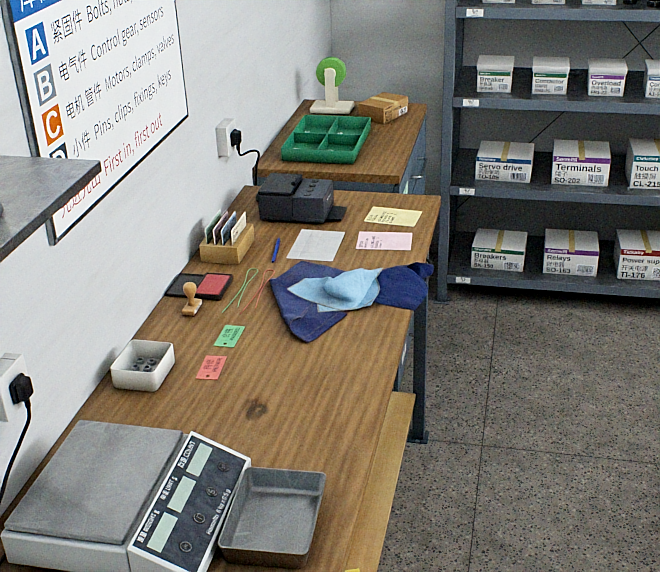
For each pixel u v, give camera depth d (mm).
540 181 3749
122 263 2058
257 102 2984
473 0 3468
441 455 3123
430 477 3028
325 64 3357
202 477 1611
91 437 1668
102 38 1853
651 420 3255
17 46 1551
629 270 3840
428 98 4039
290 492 1656
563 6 3341
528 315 3898
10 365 1572
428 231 2578
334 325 2156
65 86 1721
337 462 1730
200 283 2331
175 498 1550
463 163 3942
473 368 3567
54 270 1758
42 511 1503
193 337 2128
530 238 4217
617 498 2916
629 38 3747
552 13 3327
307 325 2152
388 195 2802
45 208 1312
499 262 3945
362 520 2581
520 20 3798
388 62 3995
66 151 1743
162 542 1470
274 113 3193
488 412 3323
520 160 3700
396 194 2807
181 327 2168
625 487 2959
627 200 3615
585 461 3075
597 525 2816
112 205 1985
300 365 2015
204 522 1535
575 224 4191
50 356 1768
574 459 3085
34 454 1736
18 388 1566
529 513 2869
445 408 3350
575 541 2761
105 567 1467
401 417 2985
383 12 3894
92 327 1935
